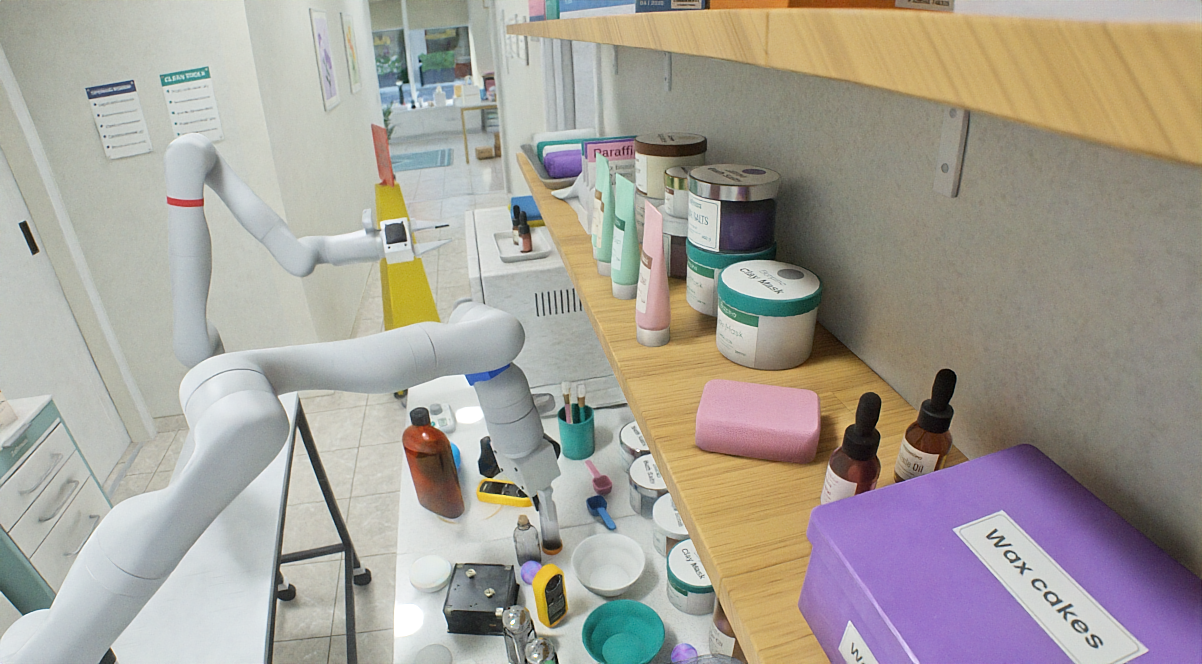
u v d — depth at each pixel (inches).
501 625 32.05
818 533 11.05
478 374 30.70
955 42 4.82
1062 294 12.77
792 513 15.26
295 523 85.71
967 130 14.99
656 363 22.14
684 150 29.35
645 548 38.07
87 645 20.29
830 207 22.56
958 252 16.19
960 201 15.77
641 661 30.56
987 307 15.34
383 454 100.53
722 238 23.50
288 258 47.36
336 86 140.48
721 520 15.21
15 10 70.76
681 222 27.35
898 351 19.65
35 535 52.20
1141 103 3.30
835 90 20.82
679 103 36.95
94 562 19.67
